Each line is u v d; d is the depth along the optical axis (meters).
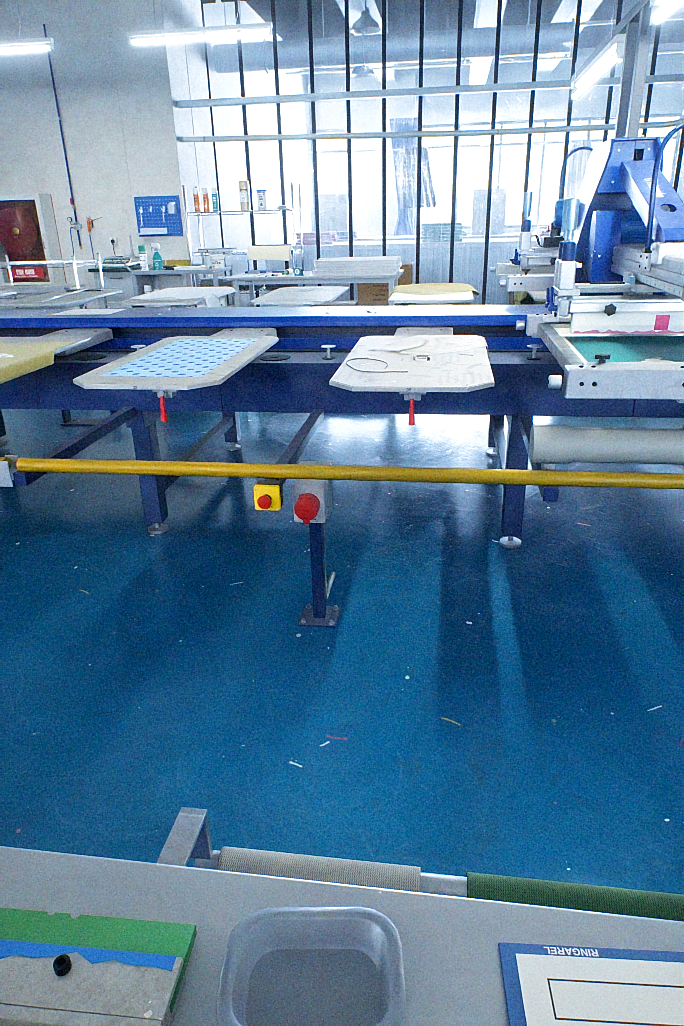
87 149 7.712
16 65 7.475
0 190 8.027
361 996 0.421
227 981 0.411
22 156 7.841
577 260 2.919
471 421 4.640
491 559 2.793
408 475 1.913
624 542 2.904
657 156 2.088
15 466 2.133
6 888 0.497
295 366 2.650
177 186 7.731
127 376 2.083
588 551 2.836
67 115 7.602
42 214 7.812
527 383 2.550
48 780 1.746
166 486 3.154
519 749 1.804
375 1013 0.412
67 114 7.598
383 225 7.860
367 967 0.437
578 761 1.760
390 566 2.760
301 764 1.775
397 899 0.482
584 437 1.866
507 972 0.431
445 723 1.904
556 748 1.804
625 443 1.848
